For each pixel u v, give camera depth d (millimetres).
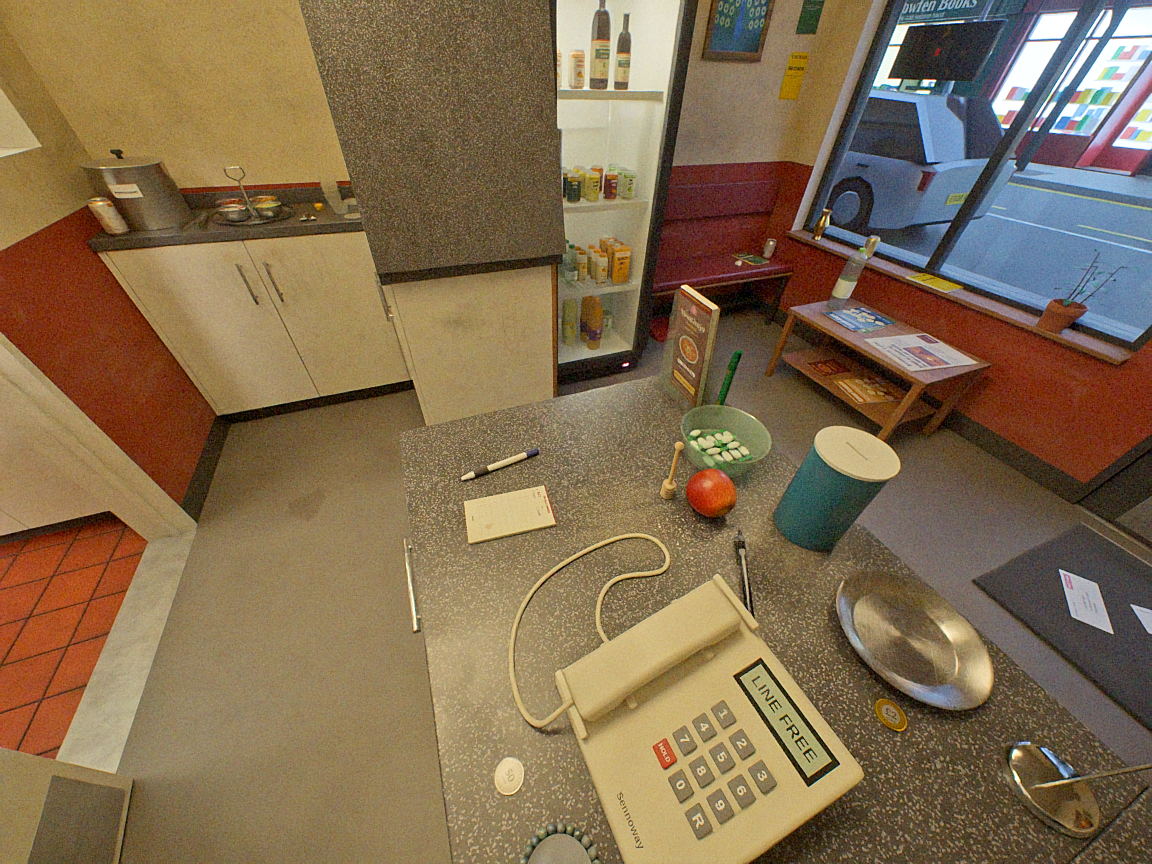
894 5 2078
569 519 592
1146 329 1593
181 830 990
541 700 421
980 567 1583
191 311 1683
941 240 2125
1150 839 354
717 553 556
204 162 1694
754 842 312
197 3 1440
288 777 1068
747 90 2325
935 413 2094
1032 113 1743
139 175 1449
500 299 1471
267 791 1046
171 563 1507
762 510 613
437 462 671
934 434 2176
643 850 323
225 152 1699
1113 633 1395
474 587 511
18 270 1158
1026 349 1851
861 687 437
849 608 494
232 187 1774
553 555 548
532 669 443
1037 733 410
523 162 1248
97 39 1410
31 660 1259
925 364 1836
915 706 425
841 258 2532
